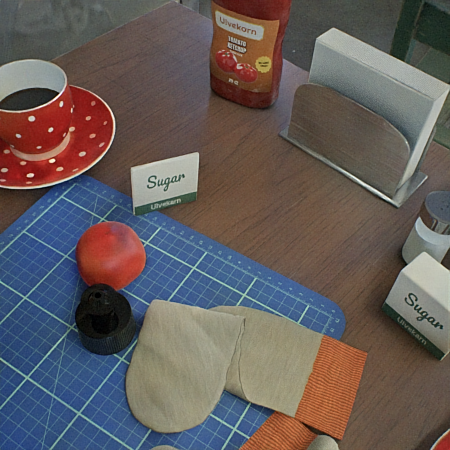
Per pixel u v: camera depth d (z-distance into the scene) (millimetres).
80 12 1208
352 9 2206
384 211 521
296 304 449
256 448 371
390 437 385
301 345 423
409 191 534
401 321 437
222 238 492
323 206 522
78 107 579
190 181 497
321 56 506
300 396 397
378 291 463
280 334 428
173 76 641
